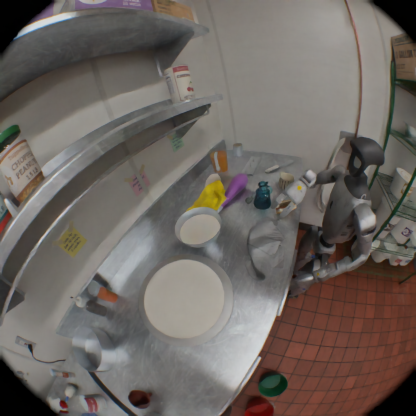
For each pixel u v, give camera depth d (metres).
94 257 0.495
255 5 0.304
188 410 0.140
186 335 0.293
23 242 0.209
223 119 1.147
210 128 1.073
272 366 0.648
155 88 0.562
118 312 0.435
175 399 0.176
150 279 0.435
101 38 0.158
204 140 1.044
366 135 0.611
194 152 0.977
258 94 0.867
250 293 0.446
